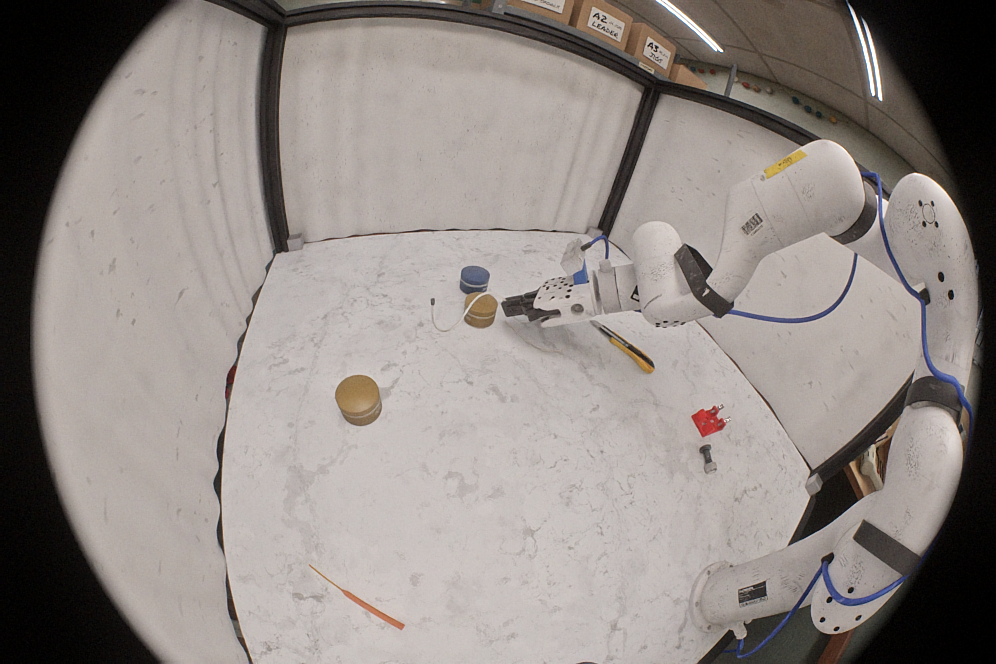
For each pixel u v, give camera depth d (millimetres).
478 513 327
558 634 220
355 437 362
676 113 657
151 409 141
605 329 636
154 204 140
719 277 251
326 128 512
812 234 168
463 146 699
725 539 318
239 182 366
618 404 499
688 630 209
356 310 540
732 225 225
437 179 742
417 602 229
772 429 515
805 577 113
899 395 189
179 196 190
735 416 527
